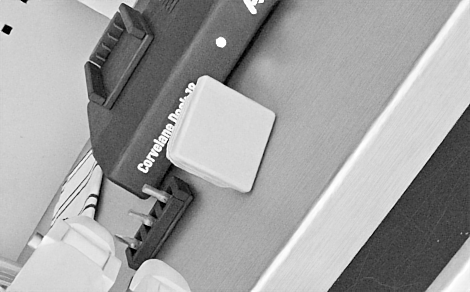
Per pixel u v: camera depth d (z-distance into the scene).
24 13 0.659
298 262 0.317
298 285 0.323
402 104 0.294
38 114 0.706
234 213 0.369
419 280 0.347
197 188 0.426
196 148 0.350
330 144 0.319
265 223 0.336
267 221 0.336
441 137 0.307
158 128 0.459
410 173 0.311
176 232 0.422
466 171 0.324
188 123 0.351
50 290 0.089
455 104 0.301
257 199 0.354
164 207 0.423
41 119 0.709
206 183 0.418
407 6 0.315
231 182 0.358
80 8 0.670
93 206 0.583
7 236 0.757
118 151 0.467
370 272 0.336
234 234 0.358
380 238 0.328
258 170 0.368
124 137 0.467
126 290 0.124
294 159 0.341
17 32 0.665
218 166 0.355
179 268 0.395
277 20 0.440
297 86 0.374
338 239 0.317
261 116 0.372
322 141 0.326
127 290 0.124
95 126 0.519
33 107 0.702
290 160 0.344
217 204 0.392
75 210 0.631
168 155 0.363
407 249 0.336
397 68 0.300
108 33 0.553
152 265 0.145
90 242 0.120
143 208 0.491
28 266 0.100
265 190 0.352
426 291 0.356
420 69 0.290
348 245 0.320
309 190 0.316
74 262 0.105
